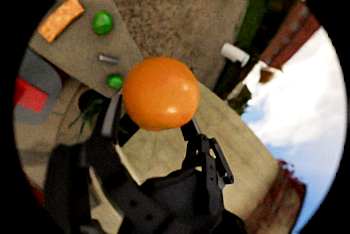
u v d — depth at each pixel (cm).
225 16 66.4
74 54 7.9
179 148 85.2
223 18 69.1
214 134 85.1
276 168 53.5
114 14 8.4
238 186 60.1
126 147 91.9
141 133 95.7
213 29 82.1
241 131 81.1
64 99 28.1
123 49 19.0
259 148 69.9
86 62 12.3
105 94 25.1
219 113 91.7
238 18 80.4
